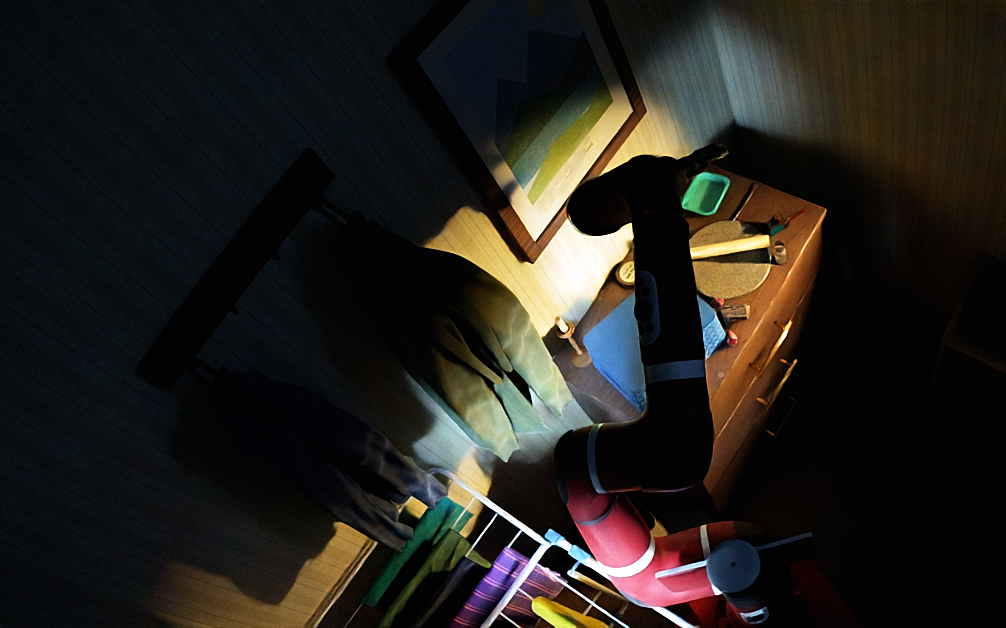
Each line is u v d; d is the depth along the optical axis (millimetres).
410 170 1320
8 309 864
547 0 1373
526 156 1514
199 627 1333
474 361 1365
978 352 1721
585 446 1104
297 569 1512
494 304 1361
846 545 2140
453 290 1264
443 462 1748
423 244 1419
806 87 1814
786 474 2325
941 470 2122
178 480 1195
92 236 927
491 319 1365
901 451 2205
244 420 1057
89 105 851
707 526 1366
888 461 2208
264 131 1072
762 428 2194
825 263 2488
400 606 1586
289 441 1121
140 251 994
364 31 1126
